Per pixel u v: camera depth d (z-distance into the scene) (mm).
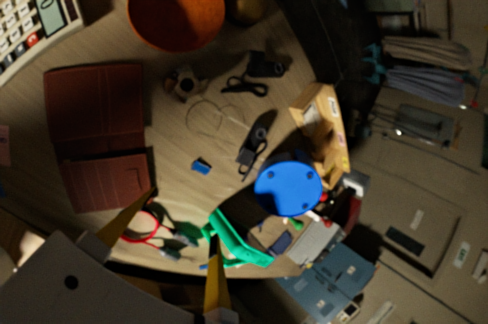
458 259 801
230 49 258
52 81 138
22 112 125
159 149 259
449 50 586
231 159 340
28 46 94
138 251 297
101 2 135
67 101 159
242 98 304
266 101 334
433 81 892
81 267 50
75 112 170
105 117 194
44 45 107
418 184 1554
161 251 306
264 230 499
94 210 225
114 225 92
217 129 301
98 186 218
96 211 226
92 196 216
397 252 1455
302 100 357
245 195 397
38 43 100
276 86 334
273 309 1842
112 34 163
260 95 319
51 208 183
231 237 293
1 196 120
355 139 2480
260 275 630
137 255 299
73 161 187
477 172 974
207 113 281
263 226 487
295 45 320
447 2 795
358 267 1296
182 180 300
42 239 239
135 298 59
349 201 827
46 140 158
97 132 195
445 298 691
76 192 201
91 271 53
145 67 205
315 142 424
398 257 1328
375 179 2117
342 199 813
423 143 1697
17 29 72
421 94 954
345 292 1229
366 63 2282
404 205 1673
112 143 216
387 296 1169
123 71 185
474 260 638
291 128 400
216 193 350
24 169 145
